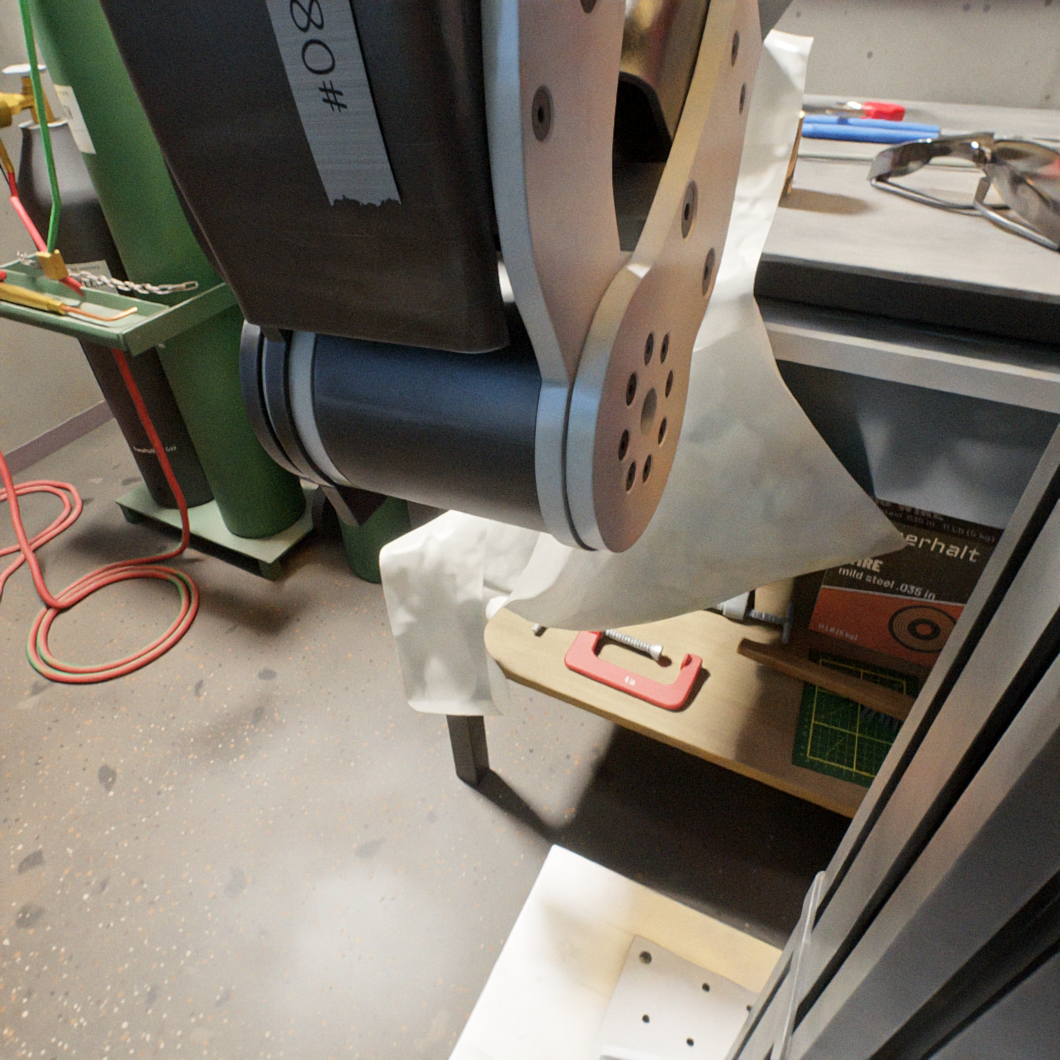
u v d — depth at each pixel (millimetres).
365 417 141
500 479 134
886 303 438
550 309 107
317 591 1467
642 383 136
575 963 500
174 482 1436
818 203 494
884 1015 143
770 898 979
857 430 487
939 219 462
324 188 99
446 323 108
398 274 105
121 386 1395
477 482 137
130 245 1121
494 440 129
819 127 632
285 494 1488
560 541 142
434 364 132
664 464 163
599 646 946
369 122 88
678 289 144
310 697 1264
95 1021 887
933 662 895
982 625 136
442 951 941
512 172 92
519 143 90
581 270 114
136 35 96
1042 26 698
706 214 151
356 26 81
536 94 91
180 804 1113
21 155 1170
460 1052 462
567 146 100
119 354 1278
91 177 1076
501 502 139
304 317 121
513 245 99
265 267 116
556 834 1060
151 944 956
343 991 908
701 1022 462
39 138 1152
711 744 828
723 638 950
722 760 820
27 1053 861
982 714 114
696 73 139
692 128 137
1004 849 100
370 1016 885
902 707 807
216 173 106
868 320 445
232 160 103
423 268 102
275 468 1441
